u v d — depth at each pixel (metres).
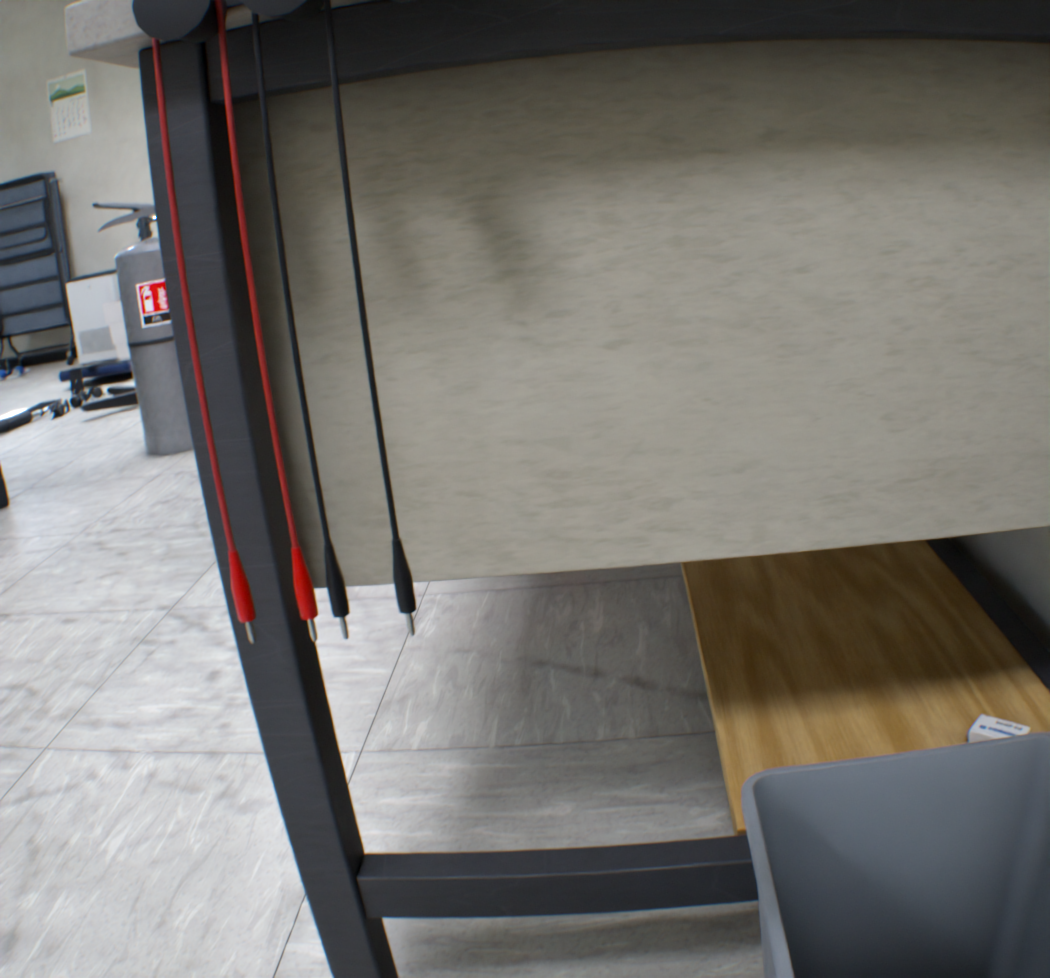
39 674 1.326
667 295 0.553
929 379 0.558
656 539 0.598
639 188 0.535
